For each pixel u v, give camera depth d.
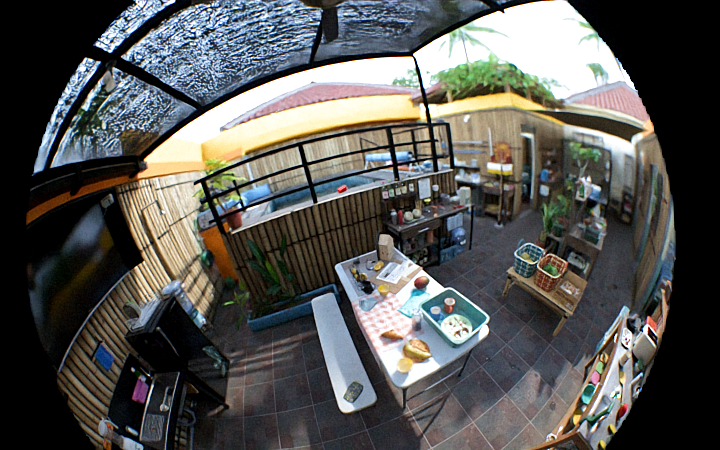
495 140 3.119
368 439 1.058
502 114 2.610
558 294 1.168
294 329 2.368
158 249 1.831
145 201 1.695
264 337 2.304
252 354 2.056
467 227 3.731
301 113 4.434
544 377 0.910
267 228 2.350
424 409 1.190
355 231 2.749
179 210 2.590
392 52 1.835
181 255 2.413
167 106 1.042
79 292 0.405
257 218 2.535
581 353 0.799
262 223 2.316
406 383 0.888
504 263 2.465
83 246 0.533
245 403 1.434
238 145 4.259
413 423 1.104
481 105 2.991
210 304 2.861
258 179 2.096
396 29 1.251
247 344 2.215
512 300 1.853
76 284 0.386
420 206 2.637
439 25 1.109
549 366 0.963
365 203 2.621
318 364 1.844
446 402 1.181
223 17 0.453
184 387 1.007
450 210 2.588
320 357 1.923
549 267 1.383
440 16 0.911
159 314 1.108
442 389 1.303
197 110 1.496
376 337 1.230
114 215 0.986
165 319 1.151
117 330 0.802
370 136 5.217
